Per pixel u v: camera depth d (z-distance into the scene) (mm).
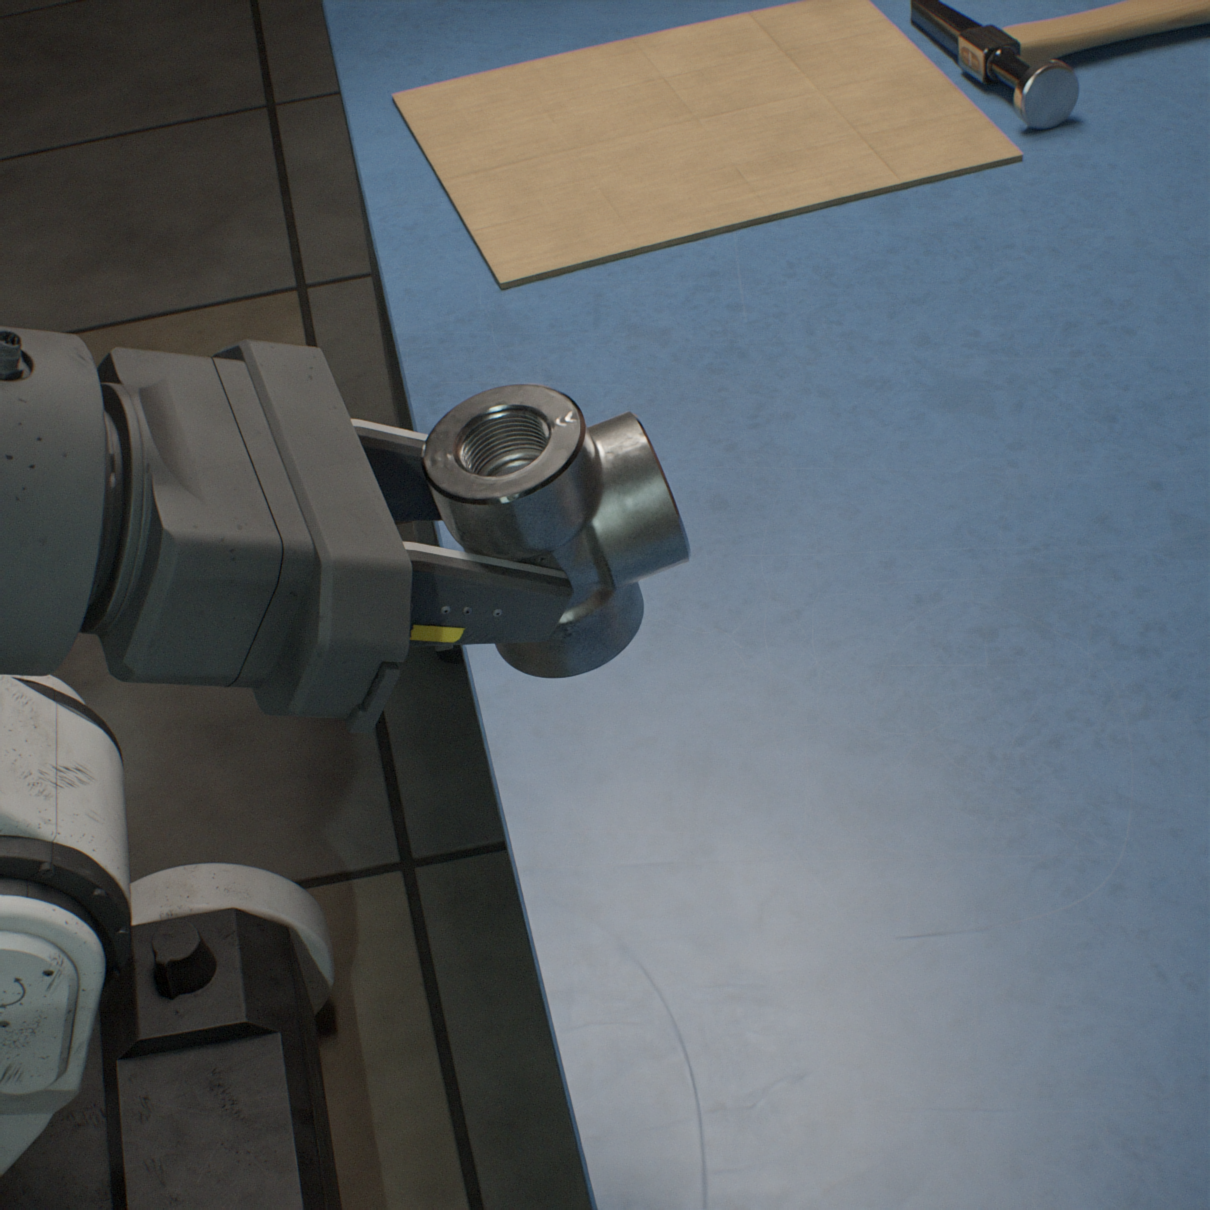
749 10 1246
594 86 1182
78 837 1067
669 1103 710
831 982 742
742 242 1068
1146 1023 718
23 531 478
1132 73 1171
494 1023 1712
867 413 964
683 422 968
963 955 745
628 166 1119
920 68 1177
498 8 1268
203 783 1921
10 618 487
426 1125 1645
